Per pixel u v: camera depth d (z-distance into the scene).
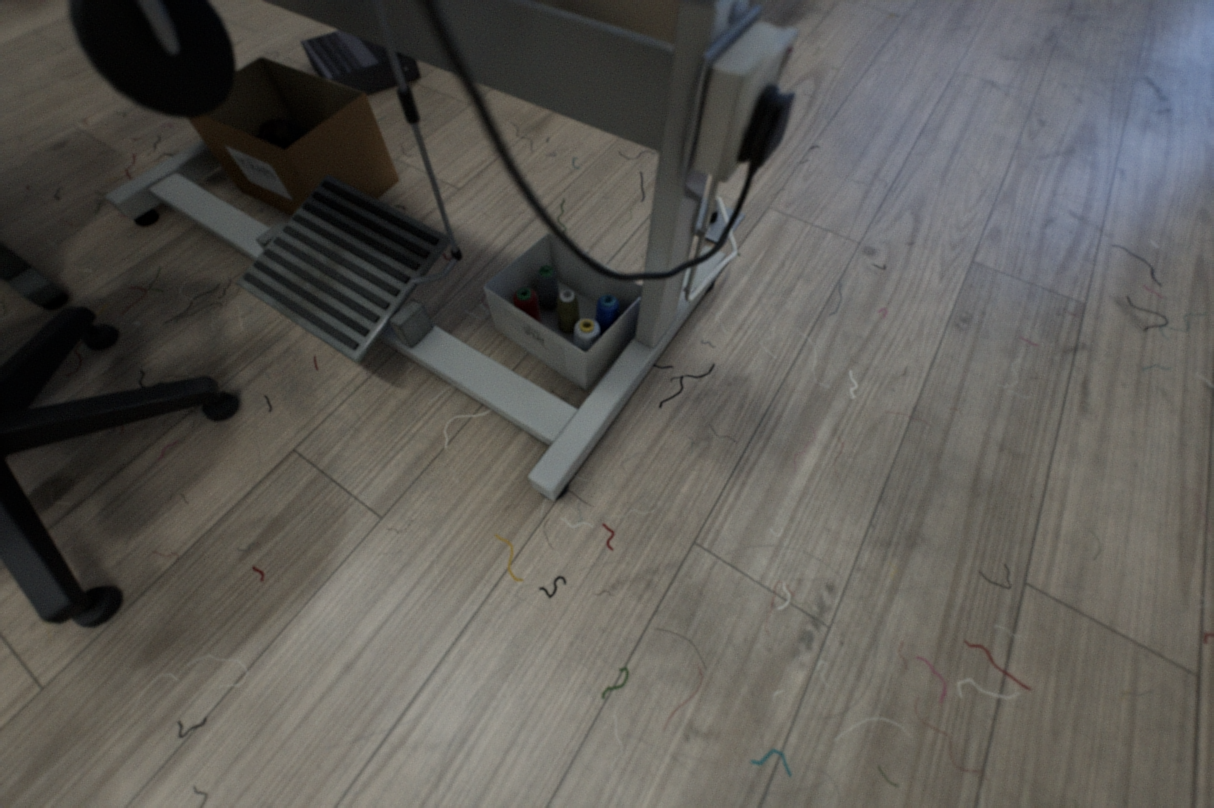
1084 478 0.656
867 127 1.056
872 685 0.540
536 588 0.596
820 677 0.545
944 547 0.613
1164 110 1.072
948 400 0.718
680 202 0.479
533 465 0.676
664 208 0.494
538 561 0.611
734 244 0.819
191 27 0.339
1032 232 0.889
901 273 0.844
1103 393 0.720
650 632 0.570
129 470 0.680
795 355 0.761
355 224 0.731
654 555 0.613
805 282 0.836
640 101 0.499
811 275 0.844
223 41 0.360
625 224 0.914
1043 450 0.676
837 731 0.520
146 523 0.642
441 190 0.971
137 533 0.636
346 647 0.566
